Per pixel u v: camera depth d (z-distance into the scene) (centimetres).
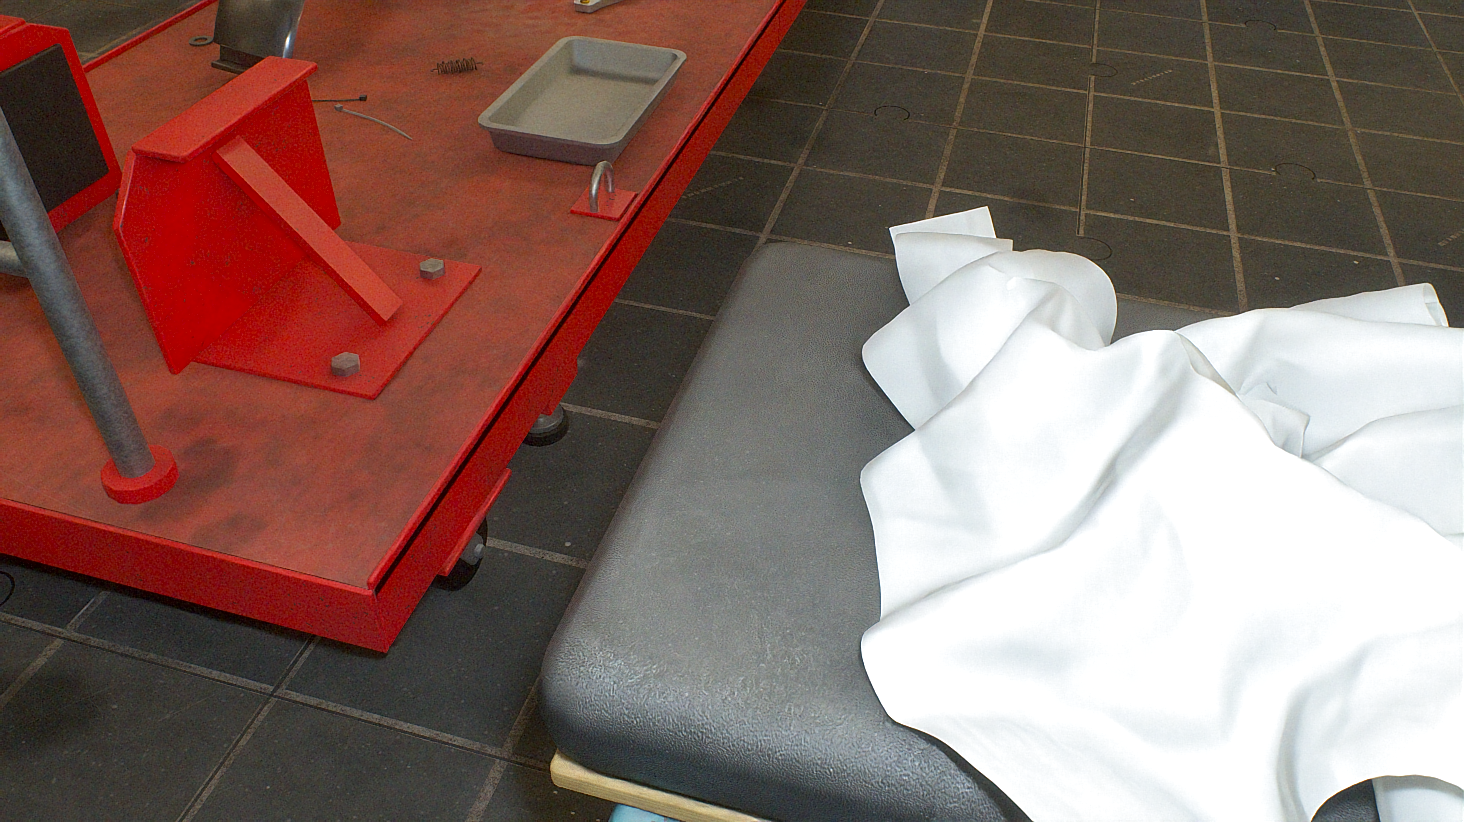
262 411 69.3
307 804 67.2
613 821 34.1
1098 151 136.8
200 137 64.6
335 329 75.3
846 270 46.3
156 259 67.1
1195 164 134.8
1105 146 137.9
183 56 110.0
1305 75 157.0
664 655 30.9
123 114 100.0
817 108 143.9
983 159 134.3
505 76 108.6
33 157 79.6
